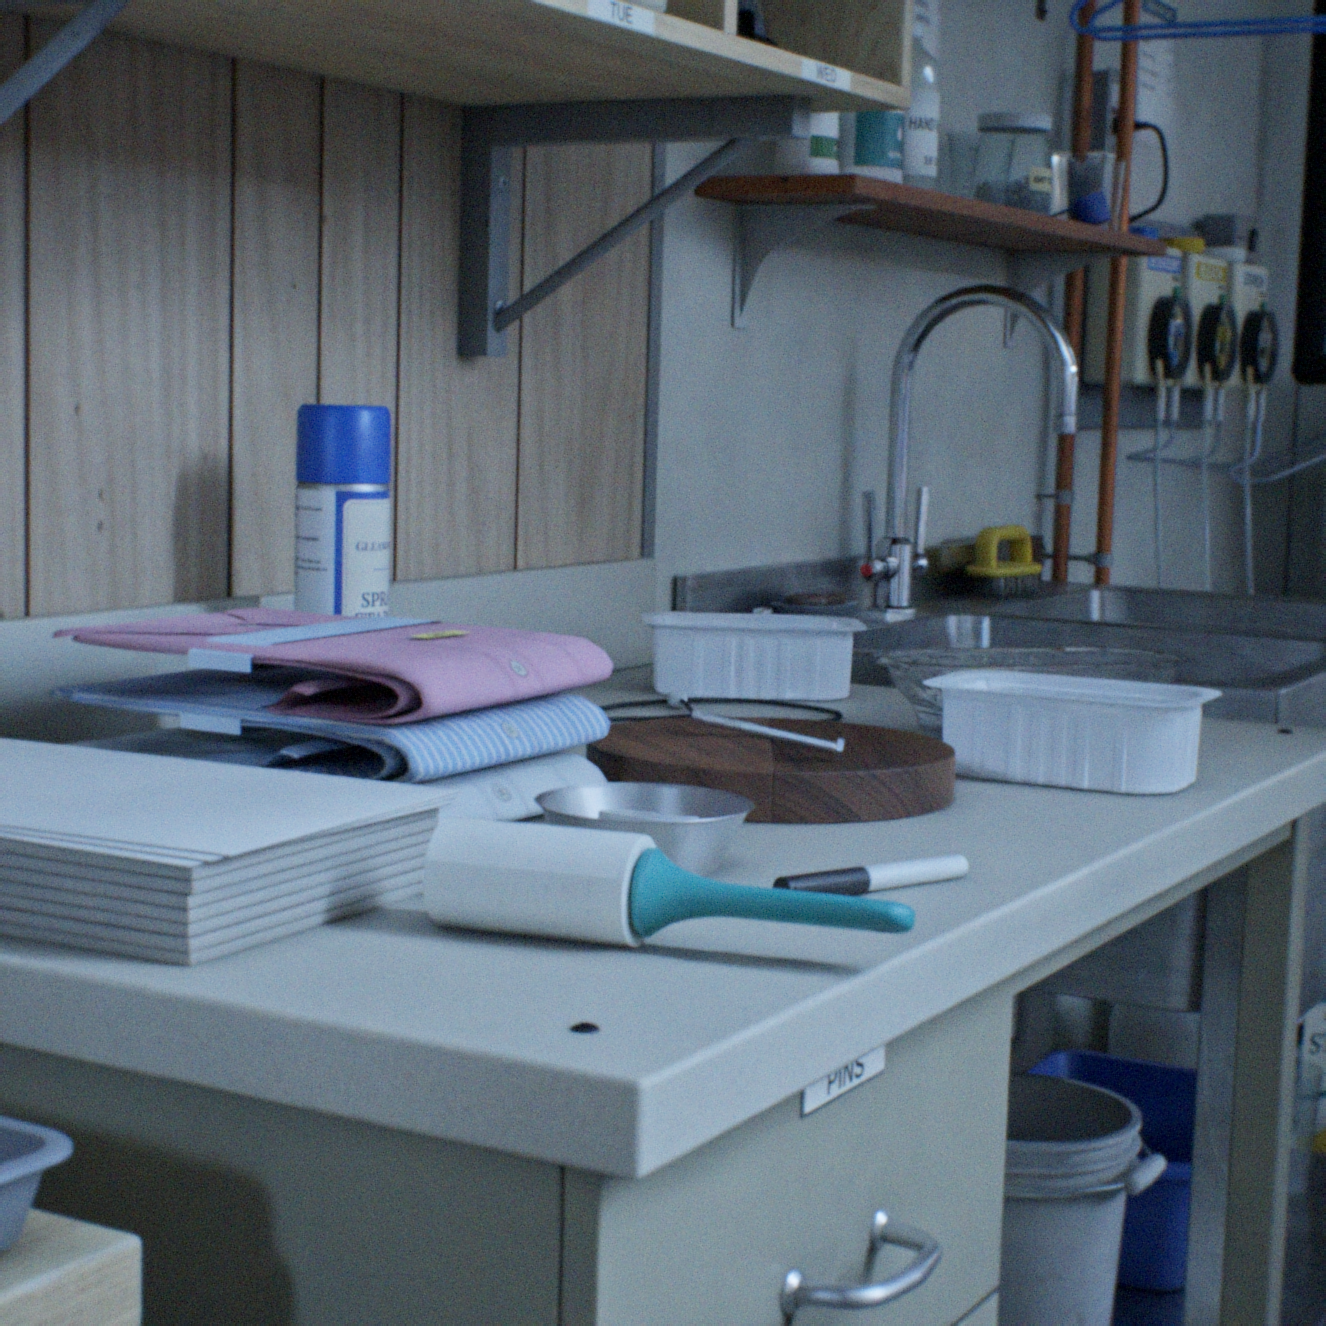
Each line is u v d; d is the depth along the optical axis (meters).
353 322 1.831
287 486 1.777
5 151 1.502
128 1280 0.940
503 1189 0.969
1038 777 1.603
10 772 1.253
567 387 2.110
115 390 1.607
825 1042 1.041
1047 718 1.598
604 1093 0.906
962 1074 1.287
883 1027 1.096
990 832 1.432
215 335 1.692
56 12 1.487
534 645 1.432
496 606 1.995
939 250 2.809
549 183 2.057
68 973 1.038
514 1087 0.926
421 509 1.930
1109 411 3.114
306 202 1.769
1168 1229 2.511
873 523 2.562
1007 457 3.055
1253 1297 1.937
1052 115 3.096
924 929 1.167
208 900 1.059
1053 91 3.092
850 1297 1.102
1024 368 3.082
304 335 1.780
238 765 1.297
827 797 1.441
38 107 1.524
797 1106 1.105
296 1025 0.976
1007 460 3.056
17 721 1.519
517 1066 0.925
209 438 1.695
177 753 1.420
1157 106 3.452
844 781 1.443
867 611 2.636
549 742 1.409
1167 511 3.662
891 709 1.974
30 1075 1.094
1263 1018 1.913
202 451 1.690
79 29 1.227
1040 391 3.140
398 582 1.882
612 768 1.492
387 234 1.860
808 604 2.426
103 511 1.606
